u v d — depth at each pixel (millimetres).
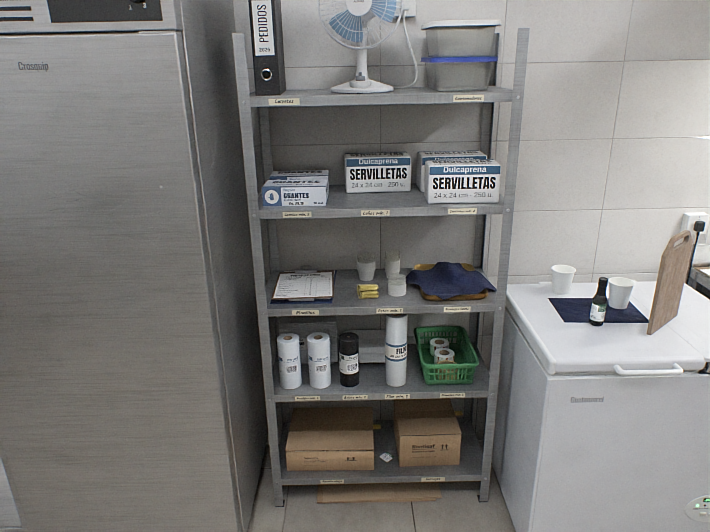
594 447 1788
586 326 1878
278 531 2140
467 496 2293
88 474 1738
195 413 1661
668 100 2075
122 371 1605
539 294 2136
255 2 1629
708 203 2221
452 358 2209
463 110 2080
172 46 1292
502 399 2226
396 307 1942
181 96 1332
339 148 2125
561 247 2282
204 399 1643
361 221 2231
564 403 1725
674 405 1733
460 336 2348
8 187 1407
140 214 1437
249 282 2118
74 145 1371
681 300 2061
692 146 2138
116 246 1467
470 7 1953
